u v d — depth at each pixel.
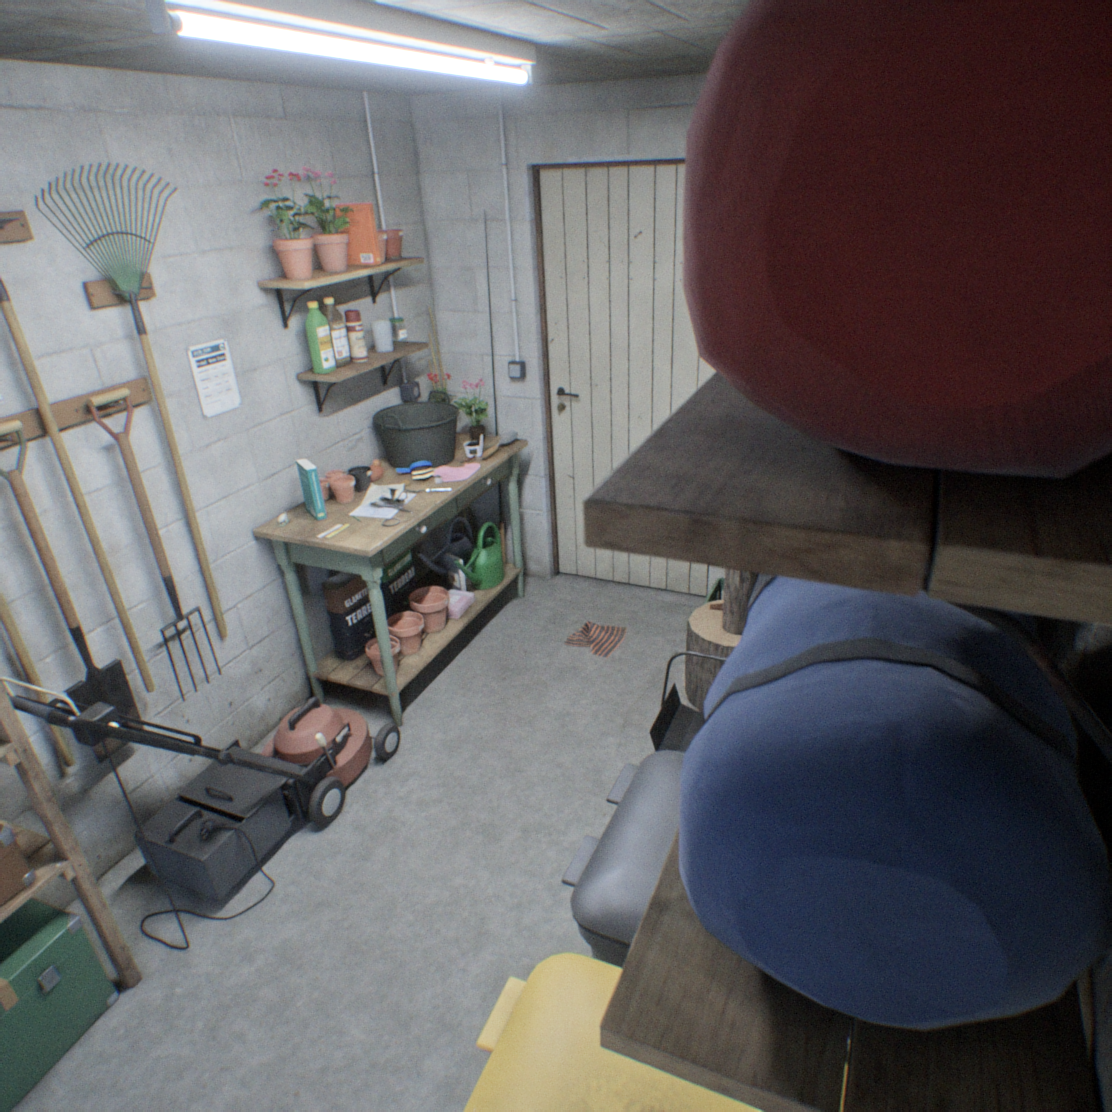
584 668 3.573
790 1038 0.474
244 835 2.458
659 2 1.570
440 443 3.440
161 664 2.690
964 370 0.275
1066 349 0.260
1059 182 0.241
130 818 2.672
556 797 2.855
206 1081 2.005
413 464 3.372
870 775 0.399
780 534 0.289
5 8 1.389
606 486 0.327
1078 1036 0.468
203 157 2.531
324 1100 1.954
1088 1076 0.448
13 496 2.147
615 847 1.438
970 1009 0.412
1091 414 0.276
